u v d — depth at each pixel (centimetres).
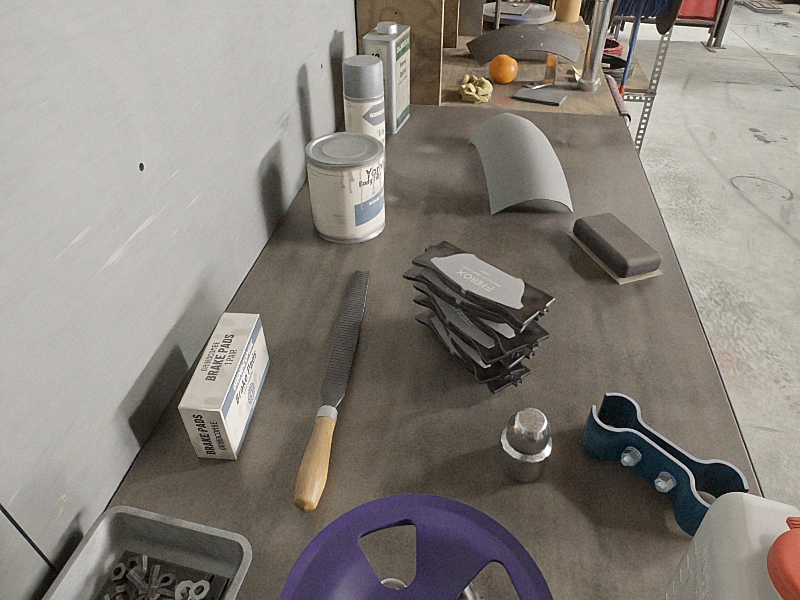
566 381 61.4
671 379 61.4
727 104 374.4
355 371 62.9
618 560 46.0
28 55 36.8
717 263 233.6
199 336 65.2
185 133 57.7
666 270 76.9
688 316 69.5
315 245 82.3
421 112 121.7
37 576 42.2
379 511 34.3
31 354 39.9
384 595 31.4
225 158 67.3
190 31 56.5
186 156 58.4
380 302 72.1
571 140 110.0
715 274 227.7
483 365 58.9
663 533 47.7
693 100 379.9
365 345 66.0
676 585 35.7
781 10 576.6
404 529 48.4
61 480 44.1
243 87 70.1
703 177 292.9
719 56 459.1
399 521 33.8
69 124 41.3
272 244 82.6
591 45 131.0
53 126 39.8
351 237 82.0
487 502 50.3
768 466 157.6
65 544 45.2
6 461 38.4
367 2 118.1
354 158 76.6
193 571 44.9
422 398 59.7
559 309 70.7
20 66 36.3
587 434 53.4
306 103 94.7
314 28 94.8
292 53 85.8
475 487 51.5
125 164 48.5
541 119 118.3
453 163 102.5
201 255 63.8
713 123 349.0
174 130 55.6
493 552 32.1
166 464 53.6
